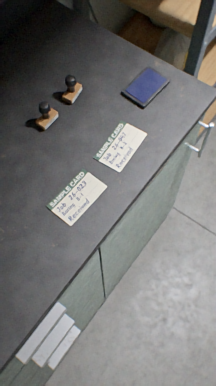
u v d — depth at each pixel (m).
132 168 0.948
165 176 1.172
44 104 0.947
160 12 1.129
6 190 0.928
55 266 0.850
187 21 1.113
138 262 1.768
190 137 1.150
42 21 1.149
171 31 1.446
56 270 0.847
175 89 1.044
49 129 0.998
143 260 1.771
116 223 0.902
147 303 1.693
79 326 1.410
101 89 1.048
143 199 1.090
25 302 0.820
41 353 1.029
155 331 1.647
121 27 1.673
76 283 0.977
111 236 1.012
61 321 1.060
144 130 0.993
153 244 1.802
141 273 1.747
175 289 1.716
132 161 0.956
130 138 0.982
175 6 1.136
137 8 1.151
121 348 1.623
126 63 1.083
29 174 0.945
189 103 1.024
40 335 0.843
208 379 1.575
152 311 1.680
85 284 1.082
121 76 1.065
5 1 1.044
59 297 0.841
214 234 1.818
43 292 0.828
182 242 1.804
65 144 0.979
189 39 1.460
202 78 1.538
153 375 1.582
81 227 0.887
